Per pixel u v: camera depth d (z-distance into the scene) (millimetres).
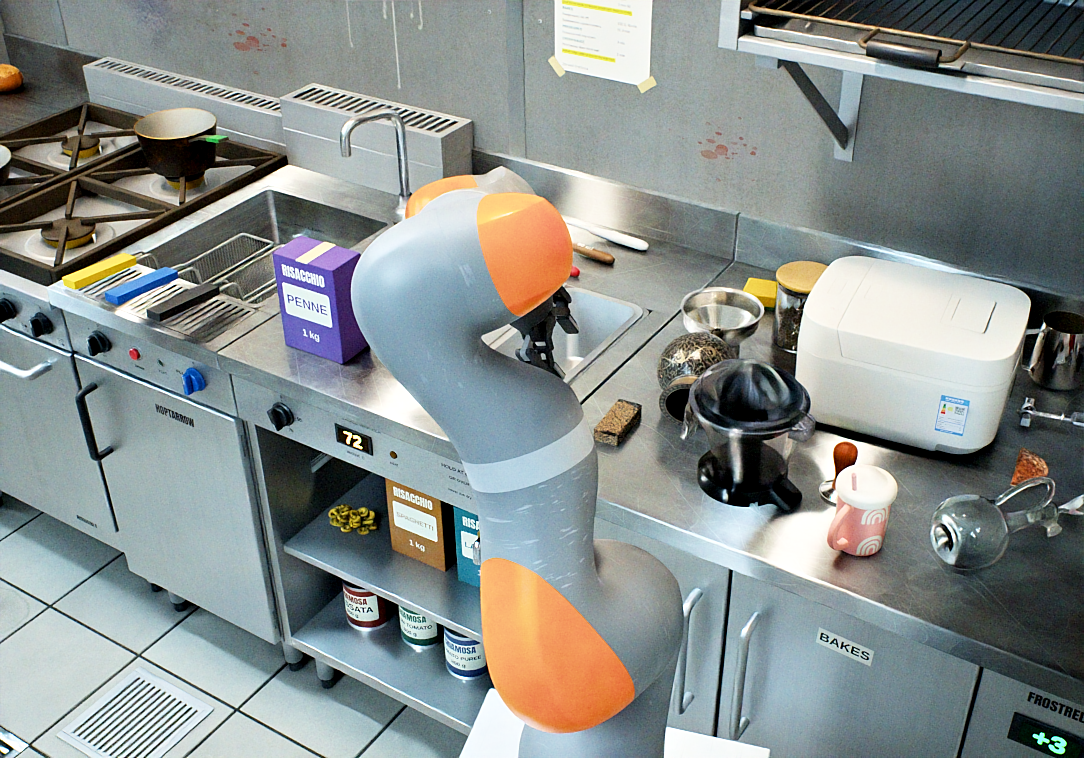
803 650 1774
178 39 3036
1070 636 1587
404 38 2652
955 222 2178
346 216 2664
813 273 2132
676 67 2331
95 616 2911
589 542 1267
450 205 1213
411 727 2622
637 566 1327
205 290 2268
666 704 1412
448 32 2581
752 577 1741
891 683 1713
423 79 2677
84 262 2466
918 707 1707
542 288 1202
